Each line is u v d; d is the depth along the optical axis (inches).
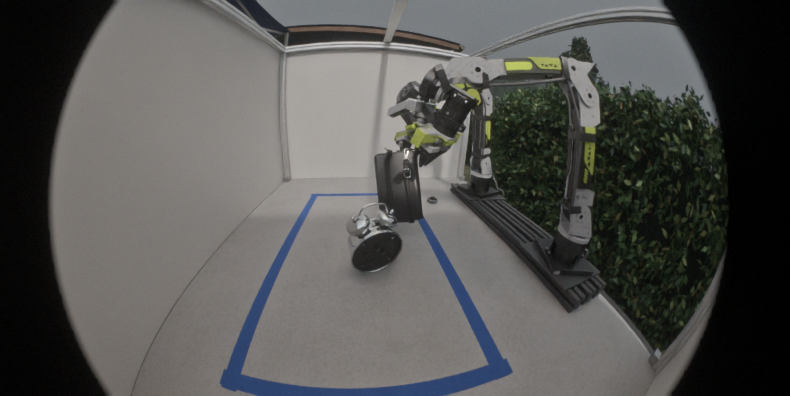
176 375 4.94
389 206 22.01
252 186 27.51
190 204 14.09
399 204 22.00
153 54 5.43
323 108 38.09
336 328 12.15
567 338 9.48
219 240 18.80
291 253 19.38
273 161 35.25
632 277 28.05
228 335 9.67
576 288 12.19
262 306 12.81
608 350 6.75
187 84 11.09
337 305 14.04
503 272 17.49
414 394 8.08
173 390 3.82
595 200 48.35
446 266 18.66
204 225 16.24
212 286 13.30
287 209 28.77
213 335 9.19
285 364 9.02
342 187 38.47
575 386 5.76
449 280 16.88
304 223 25.24
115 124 4.09
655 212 22.22
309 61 33.60
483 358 9.84
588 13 7.56
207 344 8.34
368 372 9.37
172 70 8.47
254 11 31.53
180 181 12.57
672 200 17.28
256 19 35.88
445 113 15.20
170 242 10.99
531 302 13.61
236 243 19.75
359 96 38.06
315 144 40.85
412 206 21.83
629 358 4.76
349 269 17.94
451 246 21.76
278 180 38.06
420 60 36.13
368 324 12.68
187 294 11.50
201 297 11.82
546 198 78.42
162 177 10.16
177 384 4.42
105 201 4.02
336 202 31.83
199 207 15.51
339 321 12.72
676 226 14.95
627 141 31.52
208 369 6.73
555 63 9.73
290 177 42.48
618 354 5.84
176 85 9.66
